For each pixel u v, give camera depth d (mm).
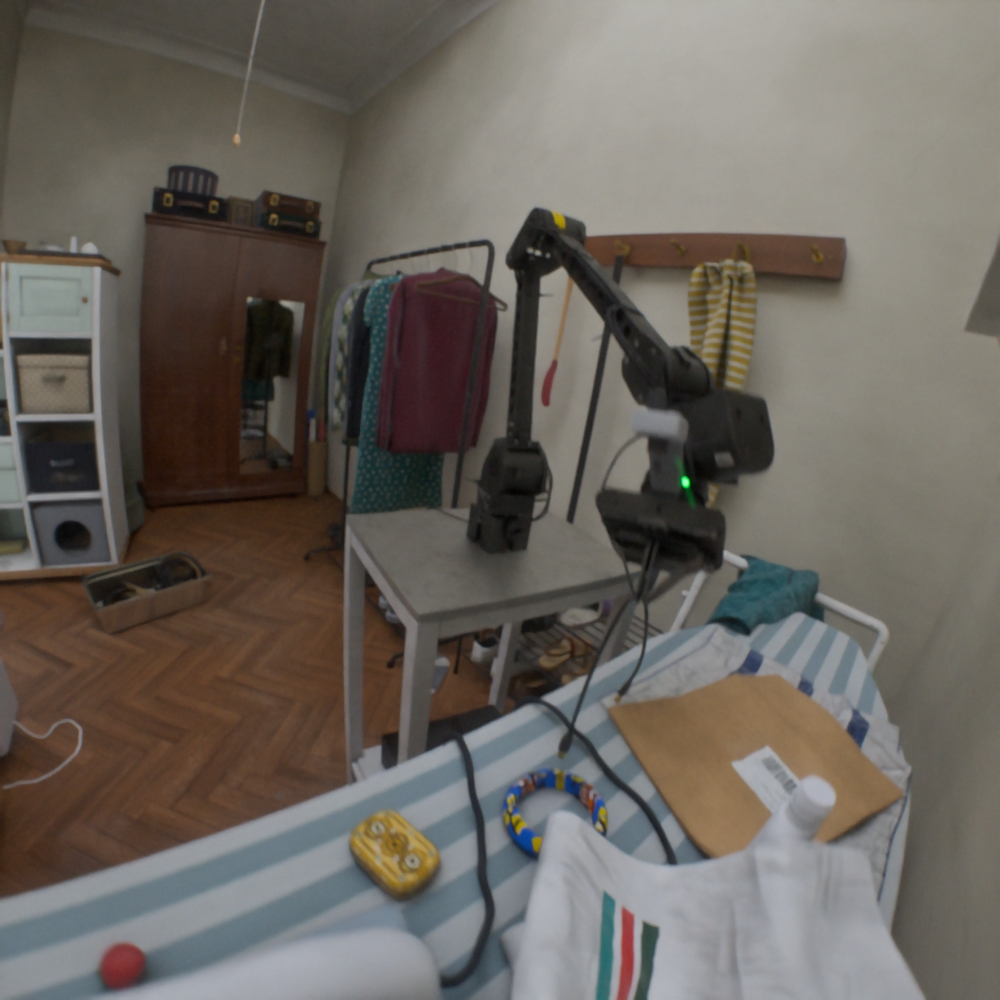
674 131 1148
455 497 1651
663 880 248
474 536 830
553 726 416
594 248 1399
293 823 267
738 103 983
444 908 232
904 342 810
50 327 1341
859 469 928
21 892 596
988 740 318
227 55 2165
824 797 195
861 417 911
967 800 297
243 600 1928
